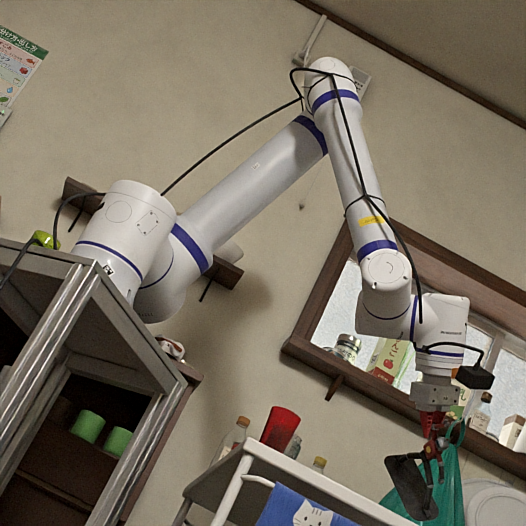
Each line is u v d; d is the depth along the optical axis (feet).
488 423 9.910
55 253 5.896
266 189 7.613
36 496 7.428
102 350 6.973
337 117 7.272
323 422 9.645
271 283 10.038
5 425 5.369
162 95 10.496
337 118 7.267
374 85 11.280
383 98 11.248
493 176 11.260
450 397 6.894
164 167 10.193
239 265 10.016
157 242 6.792
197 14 10.990
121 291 6.488
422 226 10.764
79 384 9.105
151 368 6.520
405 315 6.786
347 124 7.079
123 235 6.607
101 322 6.109
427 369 6.805
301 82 11.029
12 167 9.750
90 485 7.412
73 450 7.472
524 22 10.364
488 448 9.671
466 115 11.474
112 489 6.514
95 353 7.097
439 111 11.391
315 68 7.515
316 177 10.552
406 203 10.817
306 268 10.205
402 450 9.757
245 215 7.570
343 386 9.838
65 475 7.391
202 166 10.315
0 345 9.043
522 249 11.002
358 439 9.677
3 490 6.886
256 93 10.819
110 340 6.721
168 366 6.689
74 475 7.408
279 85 10.937
